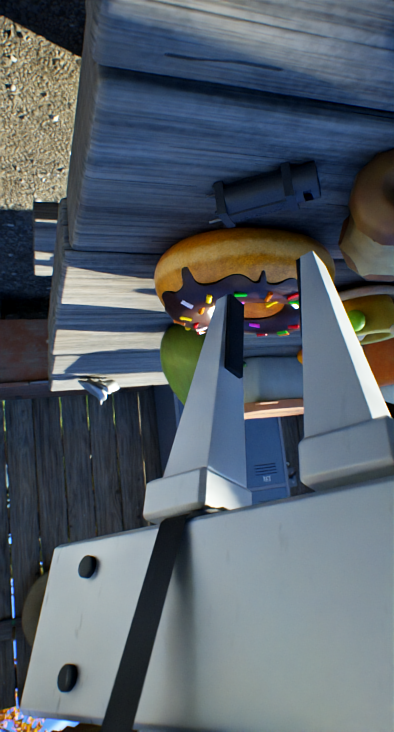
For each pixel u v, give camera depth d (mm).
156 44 130
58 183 1522
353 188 192
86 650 121
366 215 186
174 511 135
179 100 153
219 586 105
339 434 111
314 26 129
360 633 82
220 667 96
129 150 174
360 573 87
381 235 187
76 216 219
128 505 2790
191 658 101
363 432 108
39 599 2471
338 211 239
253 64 140
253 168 194
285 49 136
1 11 932
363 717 76
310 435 120
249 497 146
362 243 219
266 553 101
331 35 133
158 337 458
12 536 2568
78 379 640
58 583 141
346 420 115
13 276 2216
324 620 87
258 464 2637
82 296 321
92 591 130
